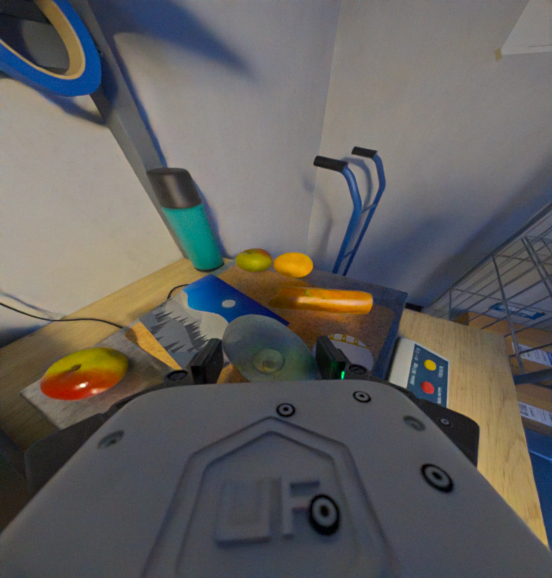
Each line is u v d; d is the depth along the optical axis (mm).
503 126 666
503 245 867
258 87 522
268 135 631
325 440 52
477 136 707
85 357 206
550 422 741
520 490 215
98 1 267
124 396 216
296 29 533
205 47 387
